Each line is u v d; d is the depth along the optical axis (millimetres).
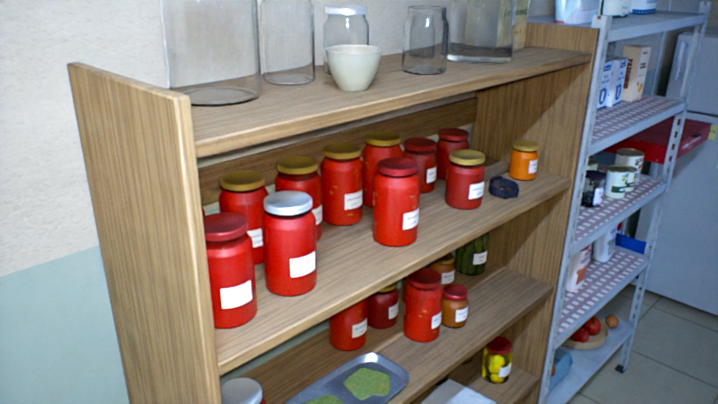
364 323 1458
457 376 1912
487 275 1829
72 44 930
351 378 1369
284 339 964
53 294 1024
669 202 3083
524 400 1979
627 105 2132
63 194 987
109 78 822
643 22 1749
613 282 2285
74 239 1023
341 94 1004
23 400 1039
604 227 1942
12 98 890
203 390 888
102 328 1112
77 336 1079
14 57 876
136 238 913
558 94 1594
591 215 2021
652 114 2010
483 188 1431
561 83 1579
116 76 823
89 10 934
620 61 2043
